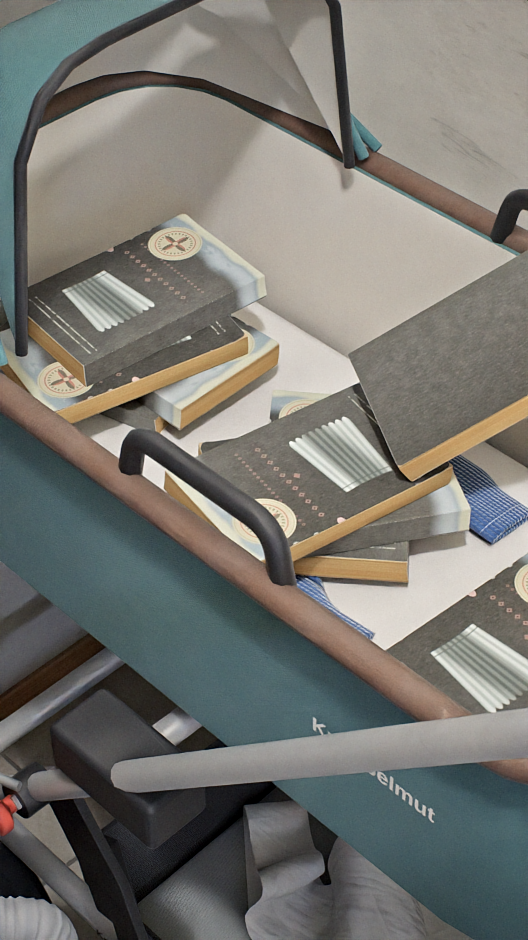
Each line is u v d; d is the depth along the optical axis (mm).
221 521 1205
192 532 1058
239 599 1072
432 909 1109
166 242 1436
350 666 989
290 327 1487
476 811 998
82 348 1339
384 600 1252
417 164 1530
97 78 1452
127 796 1193
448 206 1319
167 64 1447
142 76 1461
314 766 968
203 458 1251
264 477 1239
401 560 1240
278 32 1334
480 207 1310
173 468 1045
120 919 1401
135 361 1356
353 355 1283
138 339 1347
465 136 1469
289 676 1079
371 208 1376
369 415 1288
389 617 1240
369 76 1519
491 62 1405
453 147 1486
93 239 1519
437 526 1253
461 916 1088
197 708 1215
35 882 1635
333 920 1591
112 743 1223
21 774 1345
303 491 1230
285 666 1075
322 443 1265
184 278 1400
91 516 1170
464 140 1472
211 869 1661
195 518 1065
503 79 1405
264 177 1455
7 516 1283
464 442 1219
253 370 1394
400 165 1353
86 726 1234
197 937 1606
